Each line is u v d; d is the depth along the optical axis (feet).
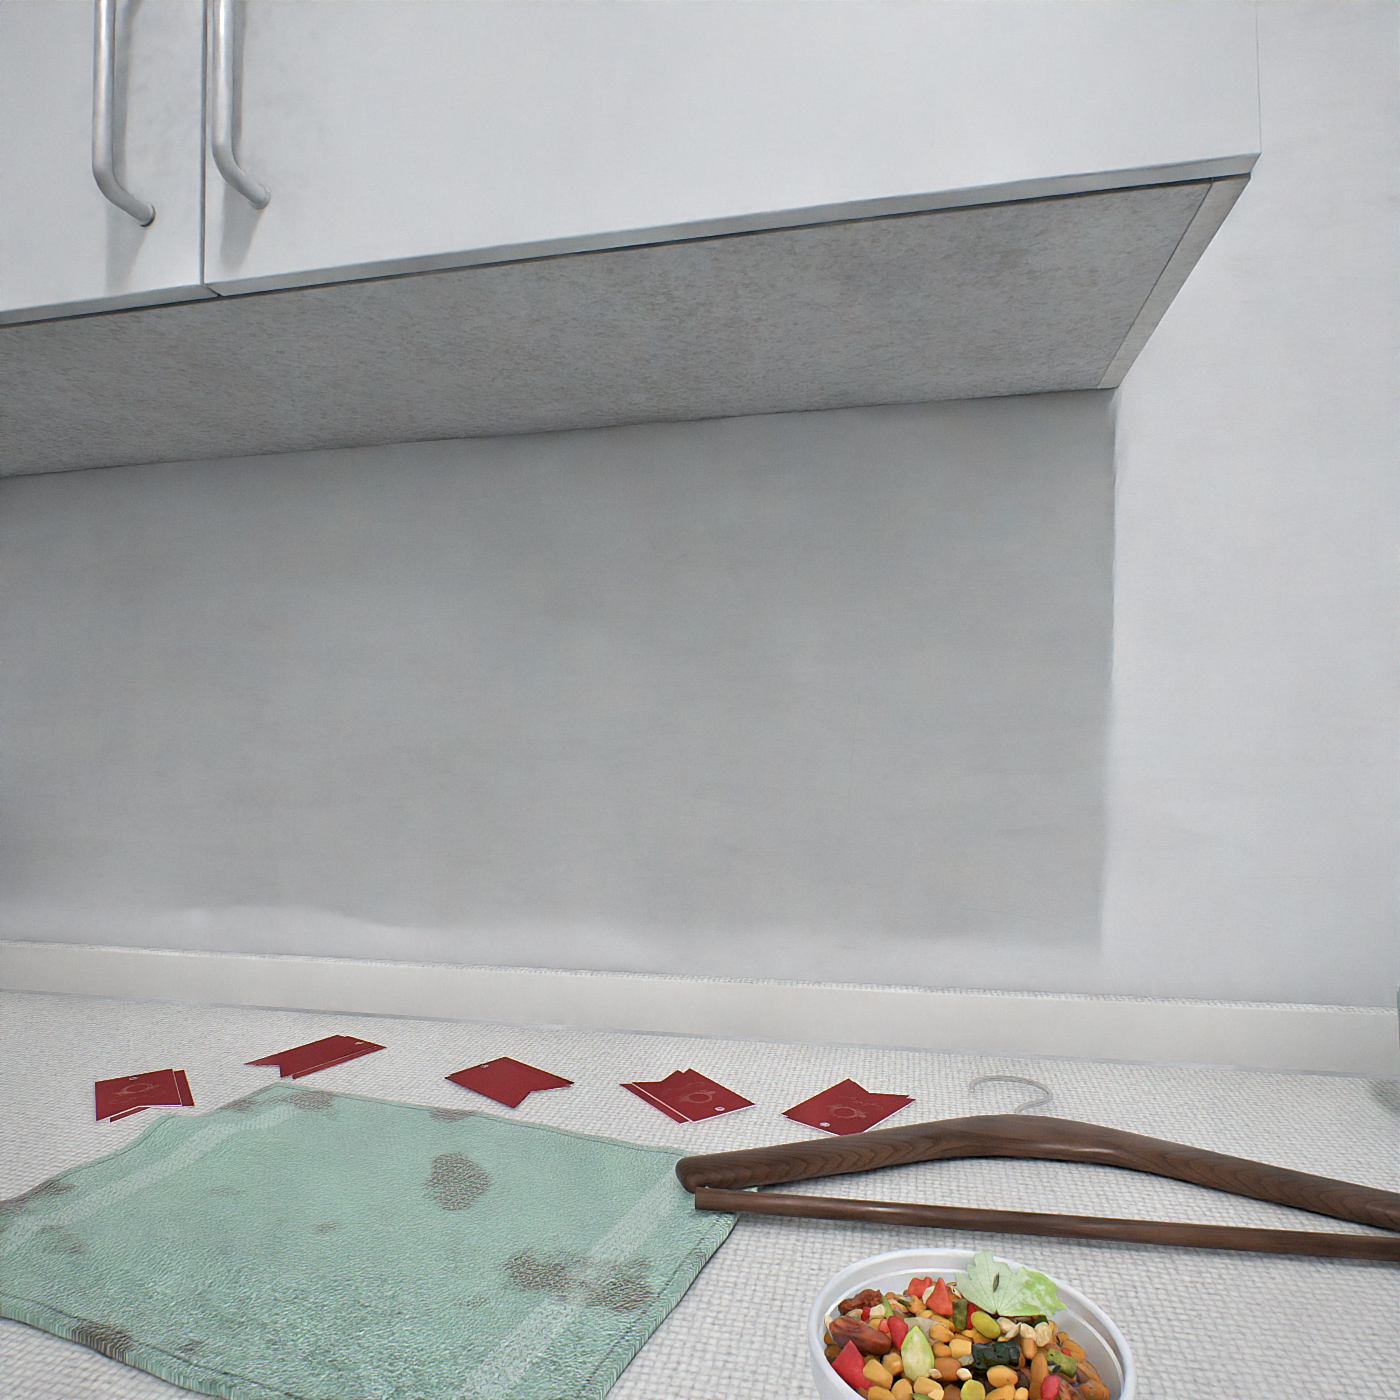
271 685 3.150
